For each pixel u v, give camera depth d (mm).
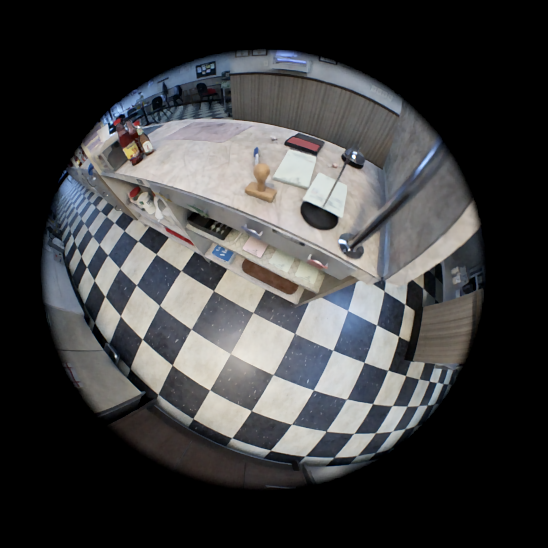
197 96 2869
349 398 748
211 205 304
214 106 2680
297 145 367
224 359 838
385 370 808
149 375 743
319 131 1606
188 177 317
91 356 475
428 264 144
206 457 390
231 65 831
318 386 791
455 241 87
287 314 952
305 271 589
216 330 897
